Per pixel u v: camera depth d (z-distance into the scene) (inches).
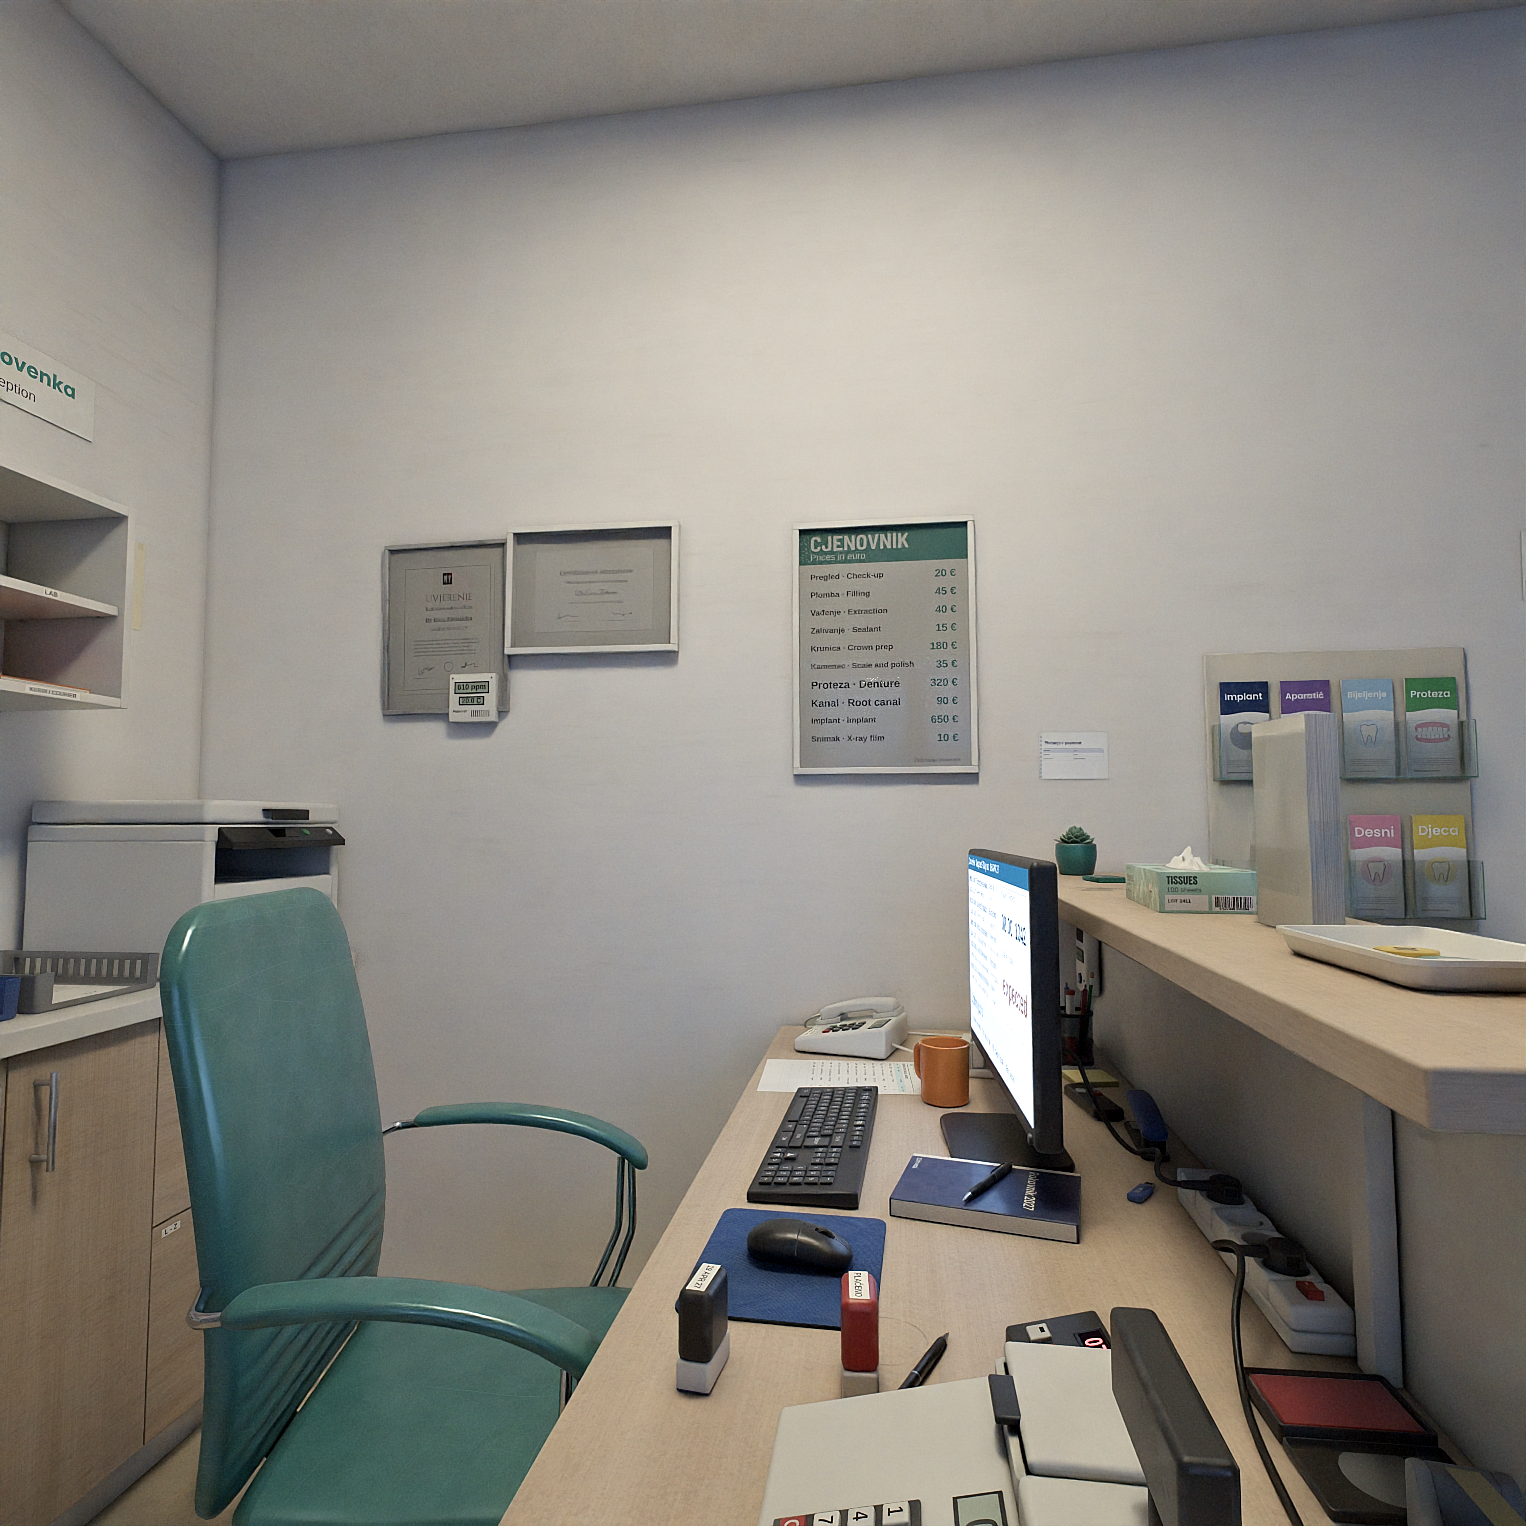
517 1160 83.94
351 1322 52.44
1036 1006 40.14
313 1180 46.69
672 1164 81.85
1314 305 78.38
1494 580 74.99
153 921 69.64
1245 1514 23.41
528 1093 84.18
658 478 86.01
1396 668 75.19
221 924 43.01
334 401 91.47
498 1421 43.76
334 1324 48.91
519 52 81.82
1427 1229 27.35
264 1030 44.83
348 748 88.92
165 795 86.92
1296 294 78.65
